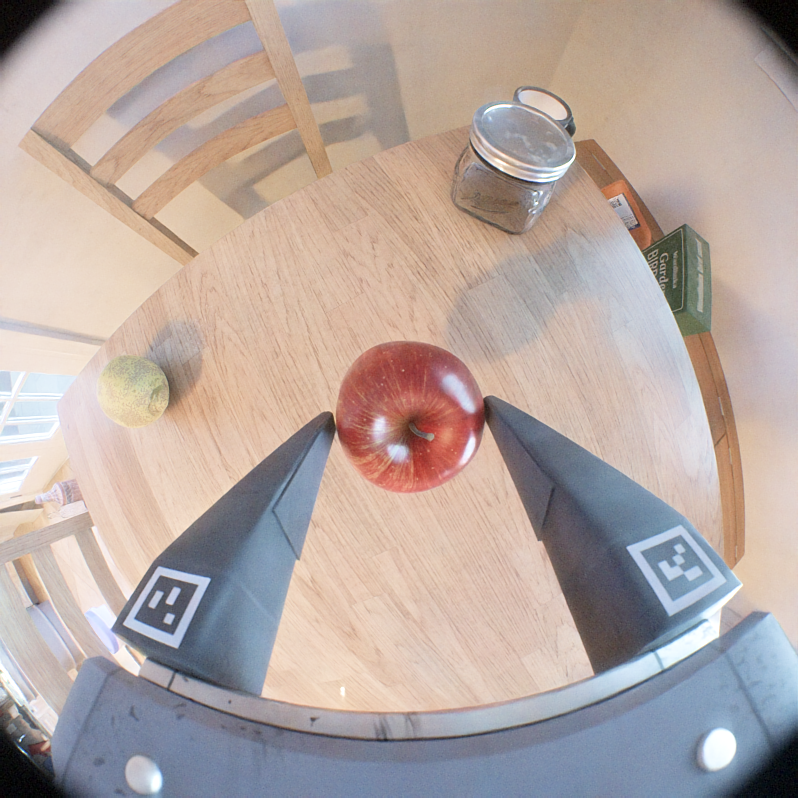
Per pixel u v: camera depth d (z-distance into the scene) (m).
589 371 0.253
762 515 0.452
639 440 0.251
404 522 0.255
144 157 0.314
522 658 0.250
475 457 0.254
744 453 0.520
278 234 0.260
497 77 0.482
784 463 0.364
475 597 0.253
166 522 0.259
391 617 0.254
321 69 0.343
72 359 0.606
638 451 0.251
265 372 0.258
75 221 0.305
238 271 0.260
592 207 0.254
